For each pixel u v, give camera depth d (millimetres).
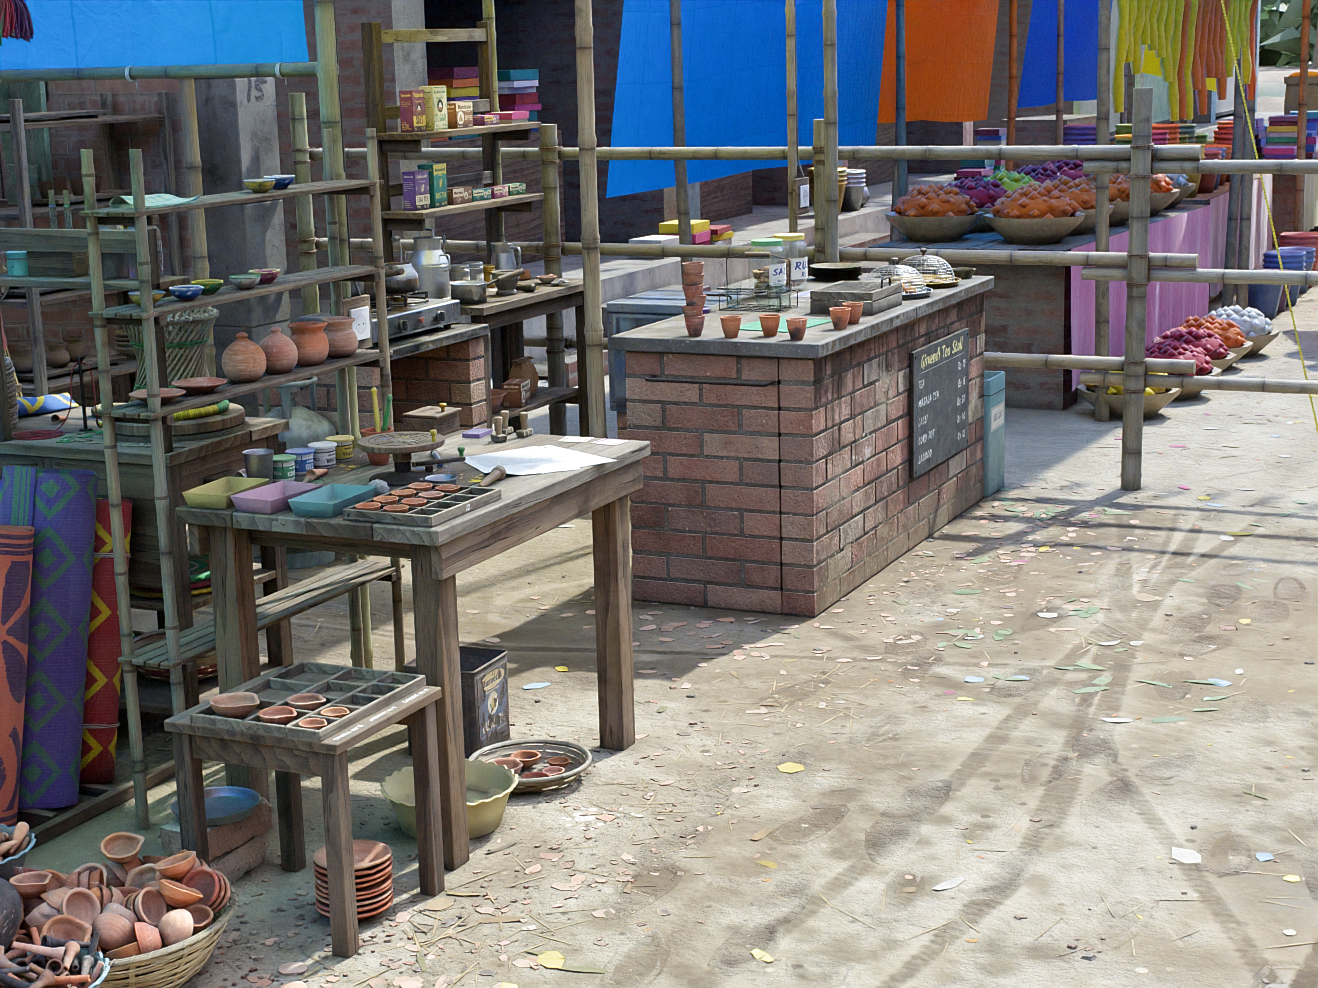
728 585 6557
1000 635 6219
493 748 5198
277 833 4797
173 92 9295
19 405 5640
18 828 4185
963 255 8293
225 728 4124
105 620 5092
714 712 5576
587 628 6400
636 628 6397
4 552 4649
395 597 5525
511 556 7343
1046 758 5152
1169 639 6128
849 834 4696
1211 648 6022
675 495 6569
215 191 9311
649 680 5871
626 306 8317
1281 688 5646
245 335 4948
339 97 5414
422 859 4409
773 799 4927
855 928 4203
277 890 4471
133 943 3809
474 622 6512
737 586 6544
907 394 7130
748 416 6404
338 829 4067
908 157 8312
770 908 4307
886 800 4899
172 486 5145
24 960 3595
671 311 8237
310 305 9587
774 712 5562
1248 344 10930
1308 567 6900
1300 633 6152
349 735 4066
